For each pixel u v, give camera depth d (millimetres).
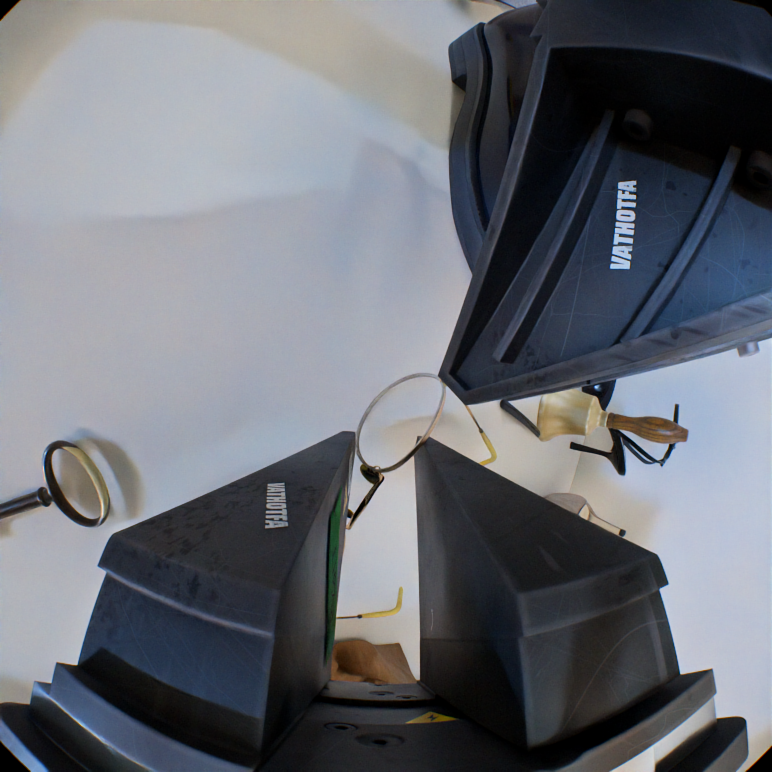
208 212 78
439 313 156
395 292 135
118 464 70
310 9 66
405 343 144
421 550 78
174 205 70
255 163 83
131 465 73
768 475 168
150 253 69
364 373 131
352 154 107
